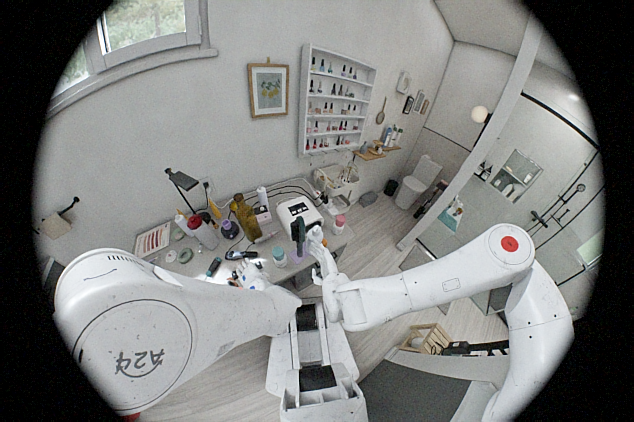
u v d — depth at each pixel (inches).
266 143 30.87
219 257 21.94
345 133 41.90
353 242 62.54
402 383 16.59
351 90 30.79
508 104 14.22
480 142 23.84
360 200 80.08
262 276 14.99
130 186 16.11
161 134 16.19
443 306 40.89
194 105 17.24
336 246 27.88
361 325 7.92
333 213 32.62
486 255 5.29
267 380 17.62
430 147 71.67
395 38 25.18
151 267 3.11
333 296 11.51
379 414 11.67
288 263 24.27
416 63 35.03
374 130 49.06
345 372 10.50
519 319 2.39
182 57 10.85
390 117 48.87
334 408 5.80
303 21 15.96
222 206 31.87
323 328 25.40
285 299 9.53
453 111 52.18
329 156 45.55
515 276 3.93
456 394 6.94
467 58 32.67
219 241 24.98
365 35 22.30
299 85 25.54
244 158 30.03
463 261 6.20
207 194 29.49
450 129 57.66
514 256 3.92
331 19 17.25
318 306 28.69
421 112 57.68
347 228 31.44
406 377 17.58
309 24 16.79
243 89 20.48
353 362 21.78
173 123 16.64
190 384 16.87
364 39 23.06
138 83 8.99
